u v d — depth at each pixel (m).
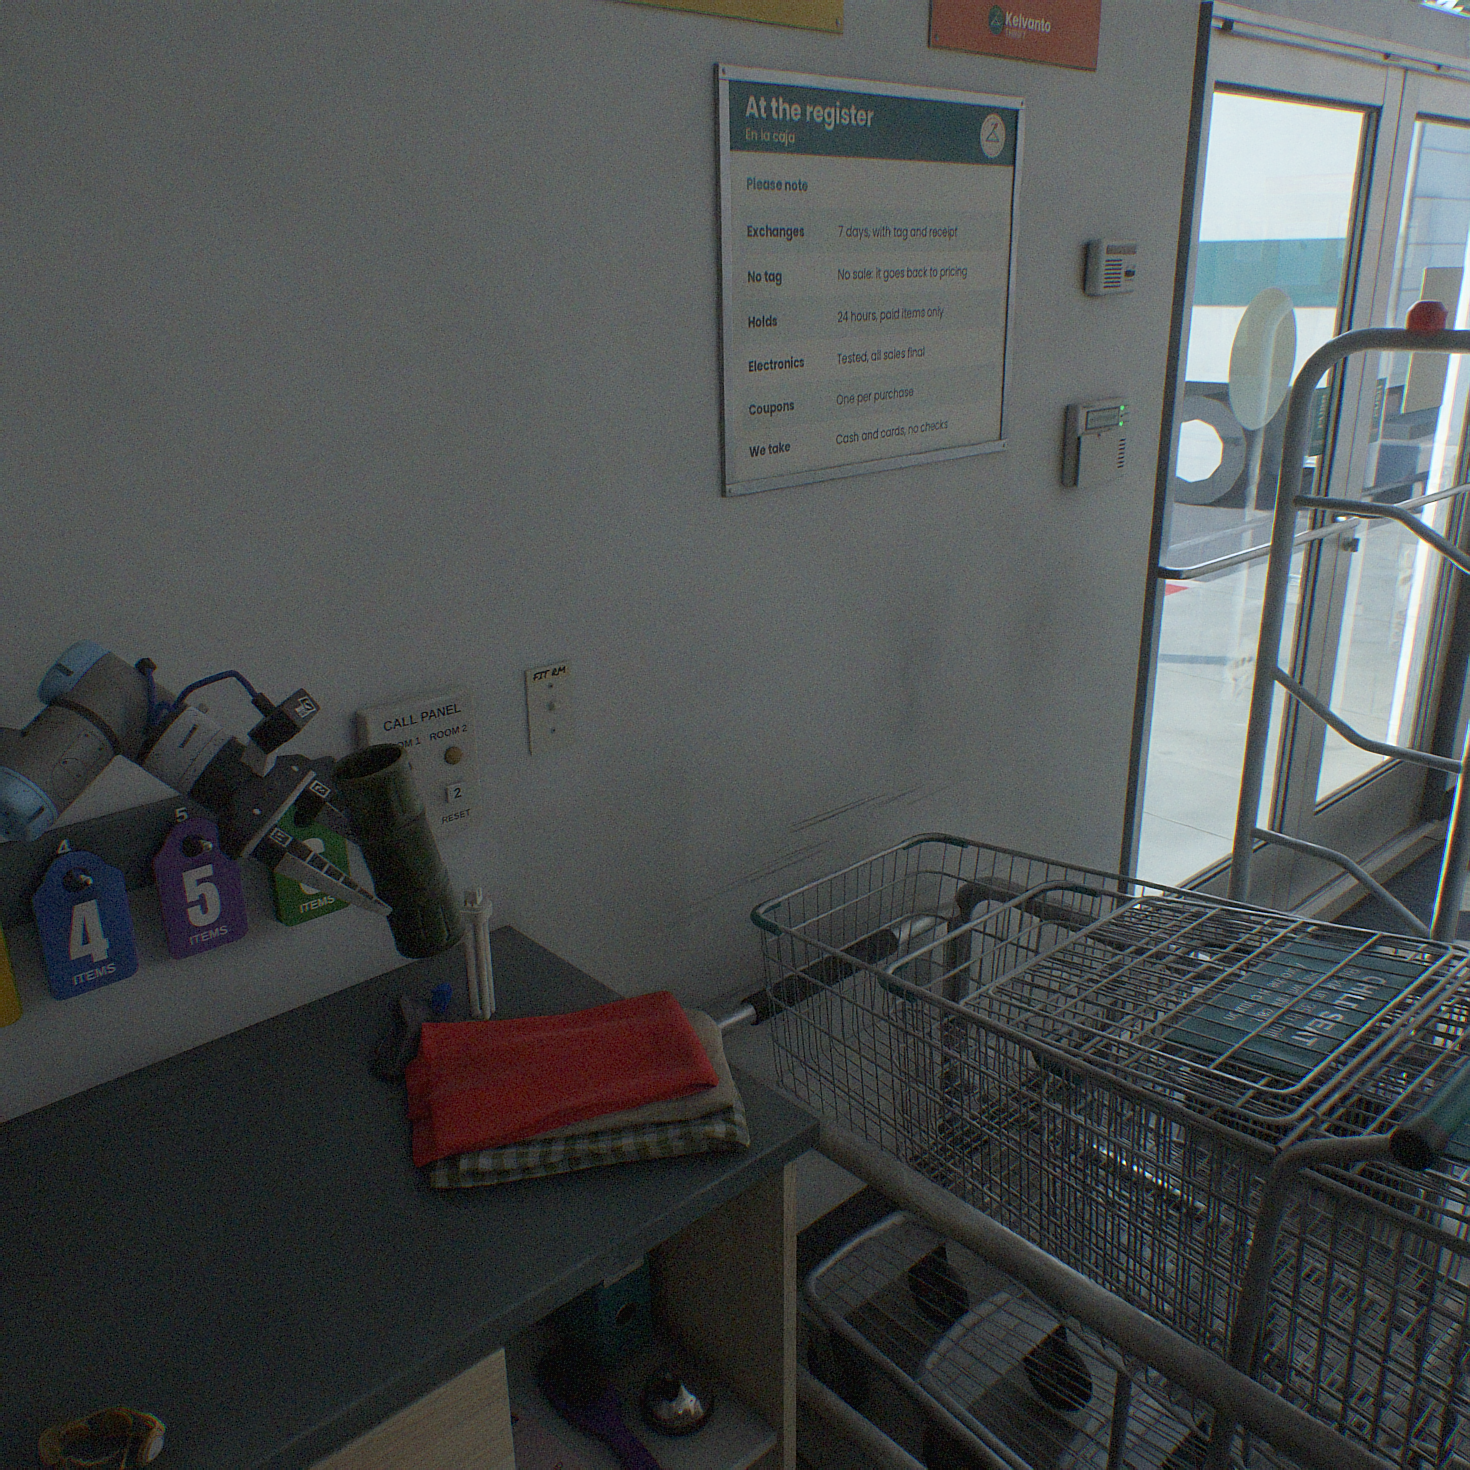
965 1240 1.428
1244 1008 1.463
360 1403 0.996
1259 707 2.465
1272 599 2.397
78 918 1.295
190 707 1.058
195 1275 1.121
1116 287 2.247
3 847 1.253
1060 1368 2.056
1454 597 3.940
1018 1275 1.379
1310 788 3.537
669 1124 1.288
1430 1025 1.463
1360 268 3.009
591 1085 1.316
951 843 2.079
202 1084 1.384
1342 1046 1.344
